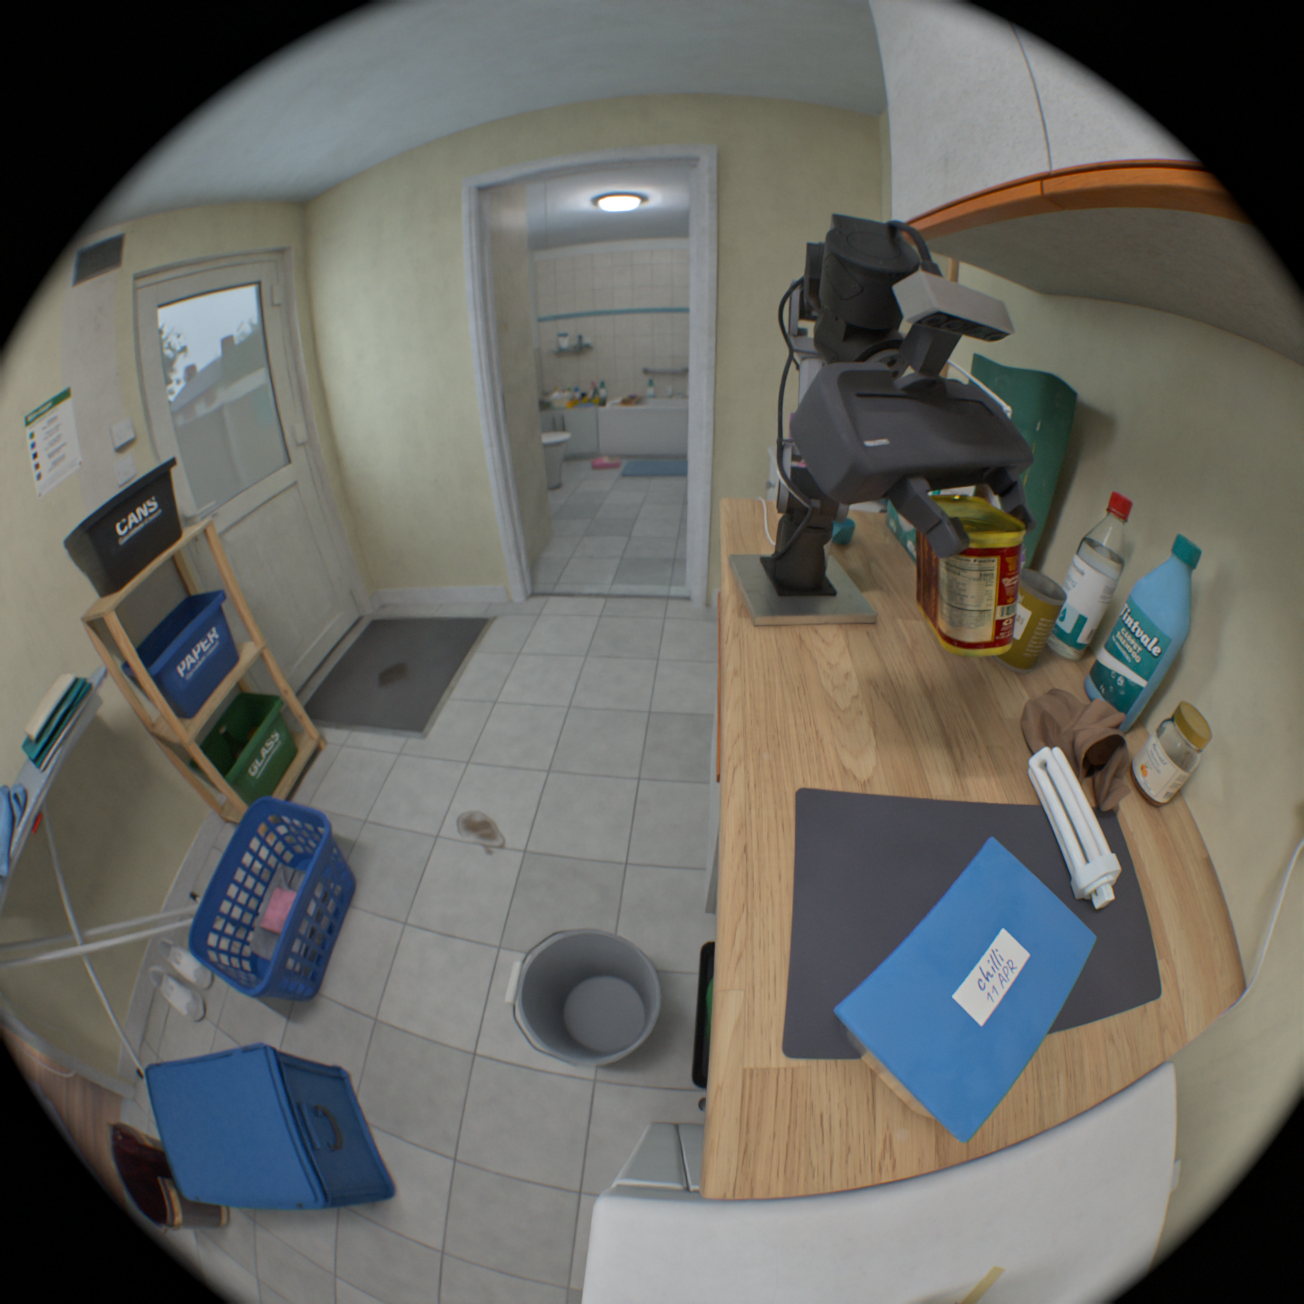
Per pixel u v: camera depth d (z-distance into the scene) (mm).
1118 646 386
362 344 1378
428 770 1509
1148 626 331
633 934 1123
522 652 1991
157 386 637
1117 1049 161
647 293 3587
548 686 1828
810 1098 200
